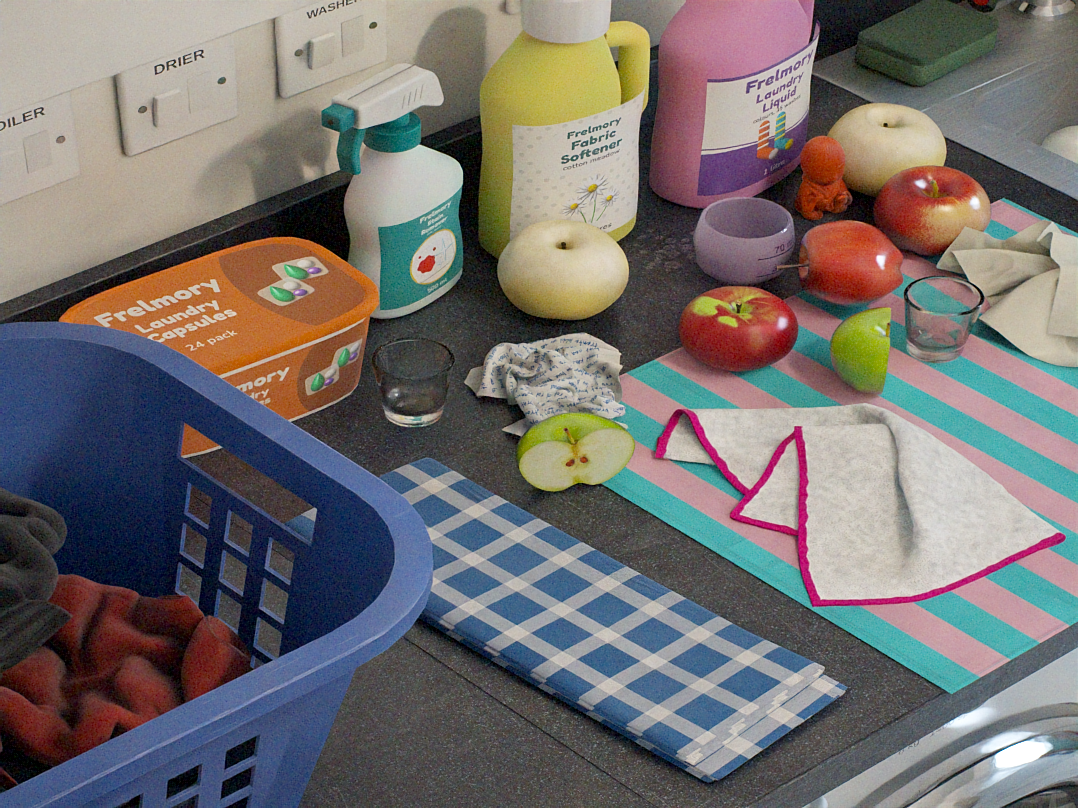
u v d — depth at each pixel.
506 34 2.068
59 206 1.889
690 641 1.737
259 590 1.613
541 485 1.851
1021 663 1.761
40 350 1.614
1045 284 1.984
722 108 2.044
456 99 2.080
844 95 2.252
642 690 1.700
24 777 1.562
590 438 1.826
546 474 1.843
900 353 1.984
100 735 1.512
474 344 1.986
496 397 1.939
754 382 1.955
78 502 1.676
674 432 1.905
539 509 1.847
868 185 2.107
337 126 1.843
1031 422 1.926
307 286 1.889
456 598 1.761
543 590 1.772
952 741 2.007
